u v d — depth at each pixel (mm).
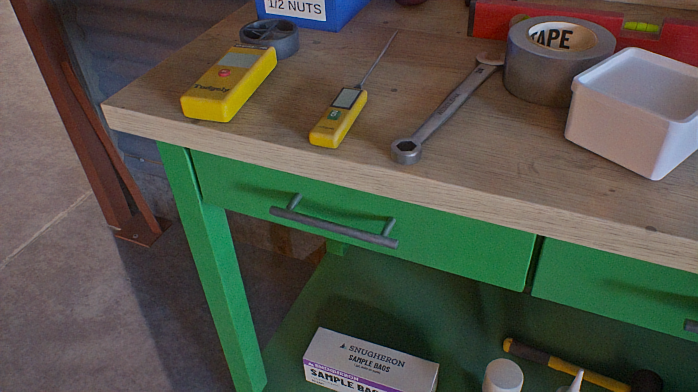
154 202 1851
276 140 624
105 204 1787
